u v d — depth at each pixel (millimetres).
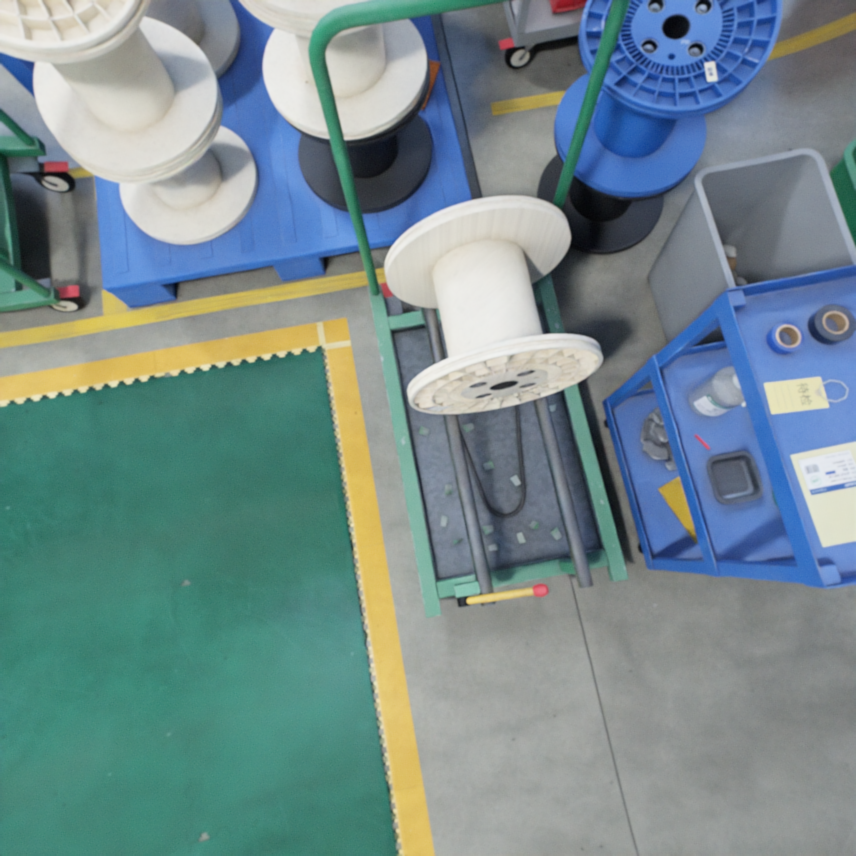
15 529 1592
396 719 1479
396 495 1609
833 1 1942
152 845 1425
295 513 1595
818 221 1348
